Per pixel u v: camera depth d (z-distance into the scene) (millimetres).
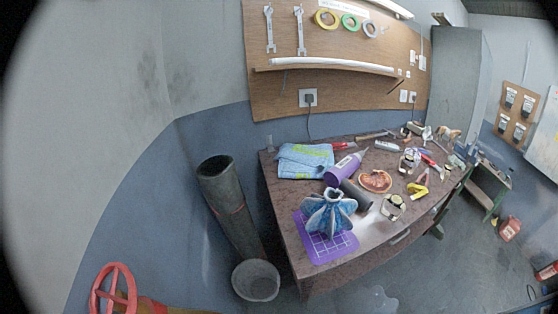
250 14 427
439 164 583
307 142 810
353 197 455
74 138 83
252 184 893
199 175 568
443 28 444
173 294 259
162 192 416
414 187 453
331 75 665
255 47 521
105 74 138
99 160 153
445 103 758
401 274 837
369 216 422
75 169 86
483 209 940
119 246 158
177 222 465
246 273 882
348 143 754
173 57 439
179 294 284
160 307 124
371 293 786
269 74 601
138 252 211
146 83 334
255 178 878
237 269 803
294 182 573
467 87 499
